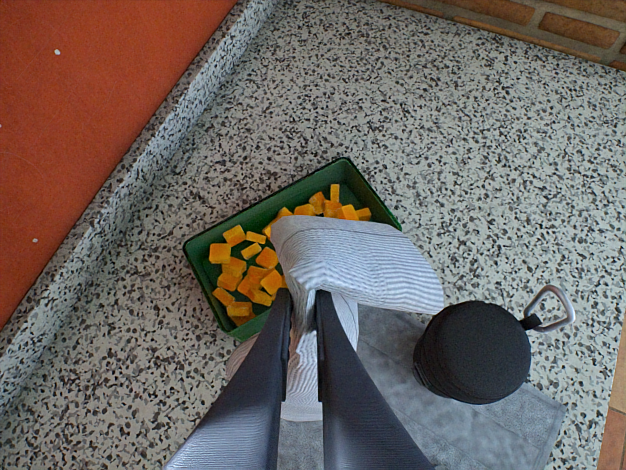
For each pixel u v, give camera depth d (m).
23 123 0.362
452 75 0.599
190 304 0.481
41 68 0.358
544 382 0.432
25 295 0.436
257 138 0.568
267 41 0.640
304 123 0.575
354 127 0.569
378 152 0.552
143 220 0.526
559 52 0.610
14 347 0.420
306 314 0.125
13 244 0.399
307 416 0.303
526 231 0.499
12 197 0.379
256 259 0.478
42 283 0.438
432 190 0.526
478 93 0.584
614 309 0.458
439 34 0.632
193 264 0.437
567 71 0.595
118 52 0.432
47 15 0.344
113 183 0.484
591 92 0.578
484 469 0.399
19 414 0.439
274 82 0.607
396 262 0.150
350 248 0.148
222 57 0.584
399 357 0.444
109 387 0.447
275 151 0.559
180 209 0.530
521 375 0.318
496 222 0.505
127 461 0.418
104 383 0.449
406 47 0.624
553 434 0.408
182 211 0.529
